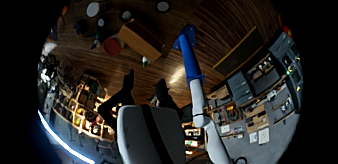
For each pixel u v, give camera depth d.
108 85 2.246
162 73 1.795
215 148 0.248
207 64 1.524
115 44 0.271
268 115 0.794
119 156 2.407
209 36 1.015
